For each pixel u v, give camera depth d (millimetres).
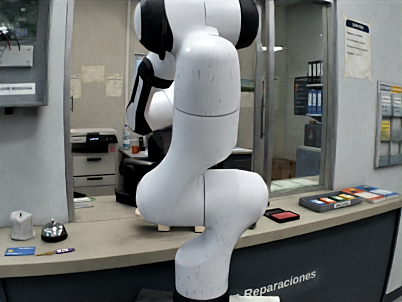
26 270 744
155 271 940
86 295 859
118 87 4278
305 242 1175
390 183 1773
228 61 482
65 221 1061
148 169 1271
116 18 4149
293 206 1311
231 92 502
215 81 483
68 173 1065
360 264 1347
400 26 1691
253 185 613
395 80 1700
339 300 1321
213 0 516
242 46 573
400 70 1716
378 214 1354
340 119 1529
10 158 964
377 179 1710
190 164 548
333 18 1472
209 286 614
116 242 930
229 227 601
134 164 1318
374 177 1695
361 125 1601
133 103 835
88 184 3702
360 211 1231
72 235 958
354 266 1329
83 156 3650
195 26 509
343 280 1310
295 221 1132
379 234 1380
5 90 837
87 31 4015
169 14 498
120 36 4204
